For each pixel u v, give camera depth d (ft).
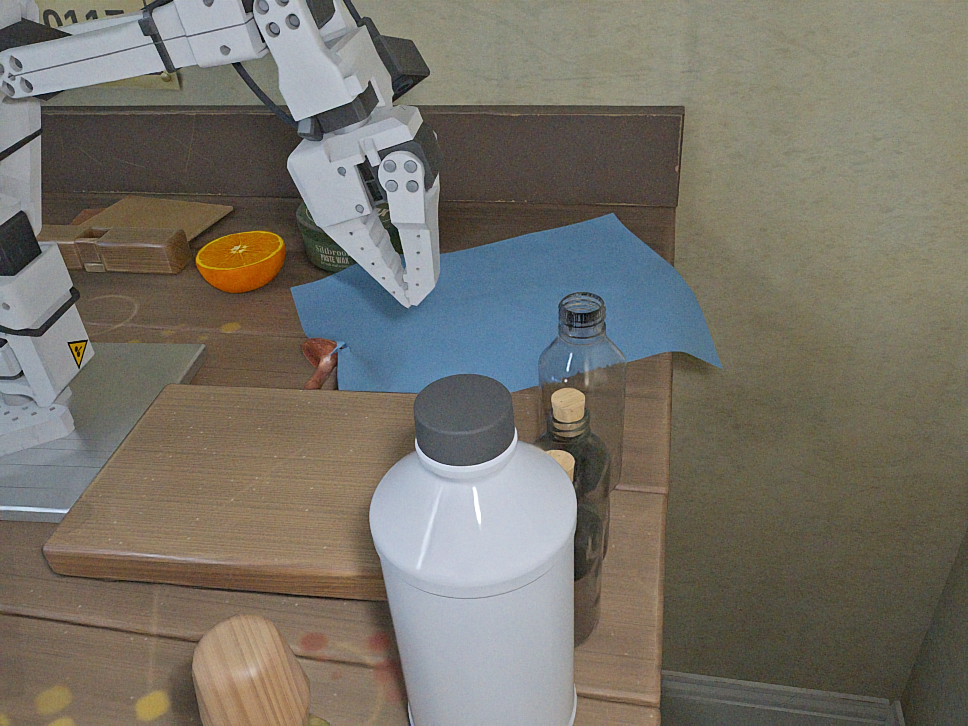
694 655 3.793
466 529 0.819
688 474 3.177
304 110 1.216
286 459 1.468
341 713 1.183
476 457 0.800
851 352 2.736
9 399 1.749
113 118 2.695
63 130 2.758
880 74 2.232
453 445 0.791
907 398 2.794
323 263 2.274
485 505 0.825
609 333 1.946
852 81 2.257
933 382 2.740
